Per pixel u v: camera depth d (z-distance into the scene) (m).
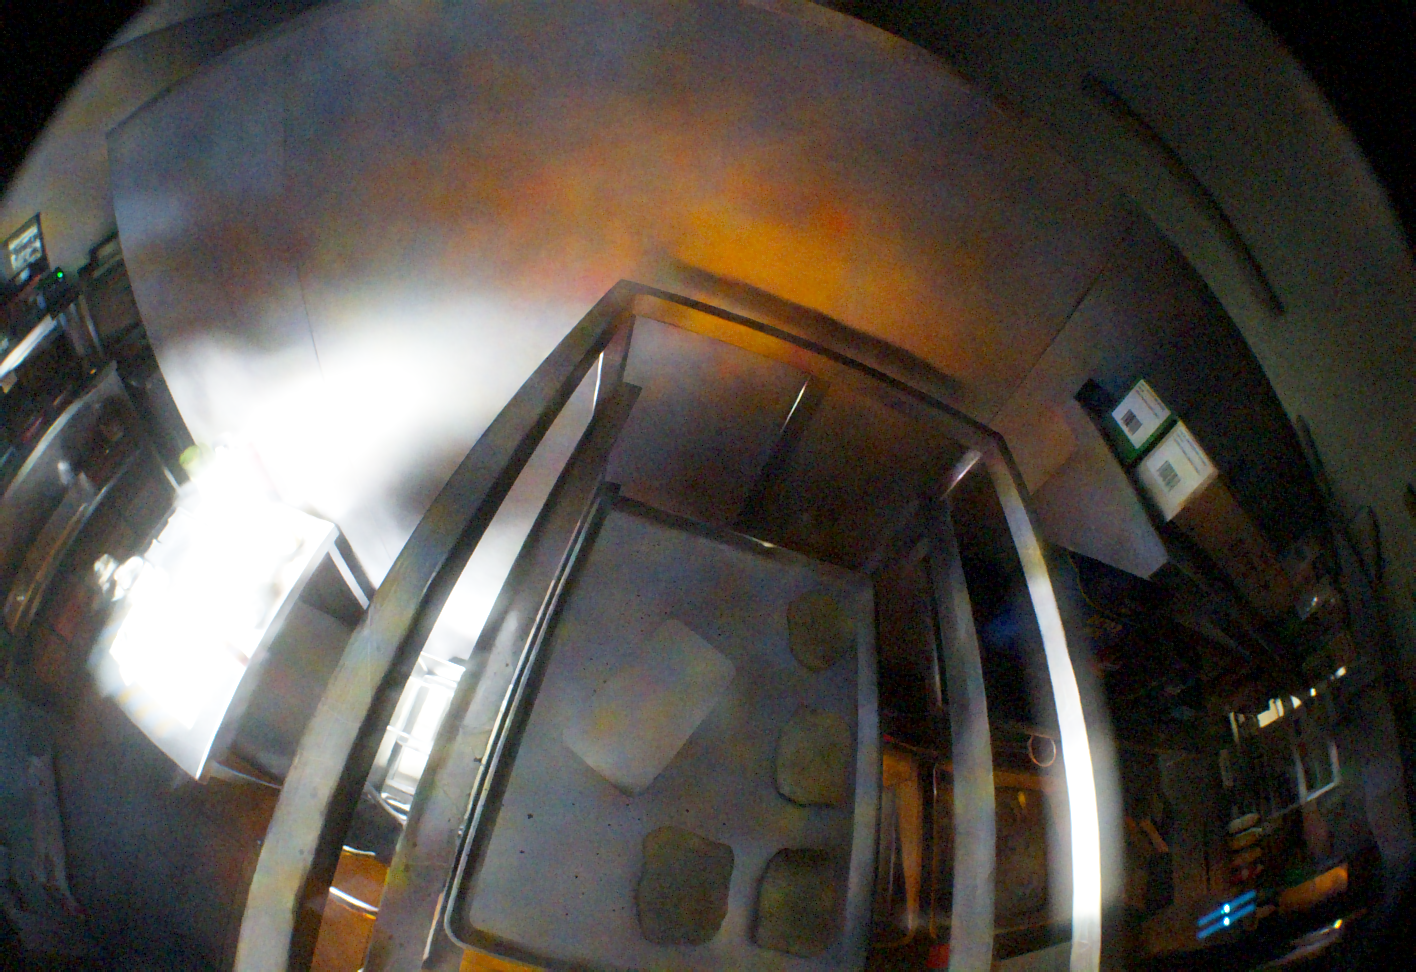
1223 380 0.315
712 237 0.398
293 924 0.090
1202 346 0.302
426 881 0.199
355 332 0.527
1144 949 1.383
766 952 0.346
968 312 0.398
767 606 0.581
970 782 0.327
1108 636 0.497
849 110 0.271
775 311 0.452
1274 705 4.291
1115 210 0.249
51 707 0.587
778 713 0.501
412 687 1.398
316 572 1.237
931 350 0.444
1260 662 0.344
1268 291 0.702
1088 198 0.254
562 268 0.444
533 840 0.361
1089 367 0.393
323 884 0.113
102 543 1.003
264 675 1.226
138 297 0.409
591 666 0.475
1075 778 0.232
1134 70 0.357
